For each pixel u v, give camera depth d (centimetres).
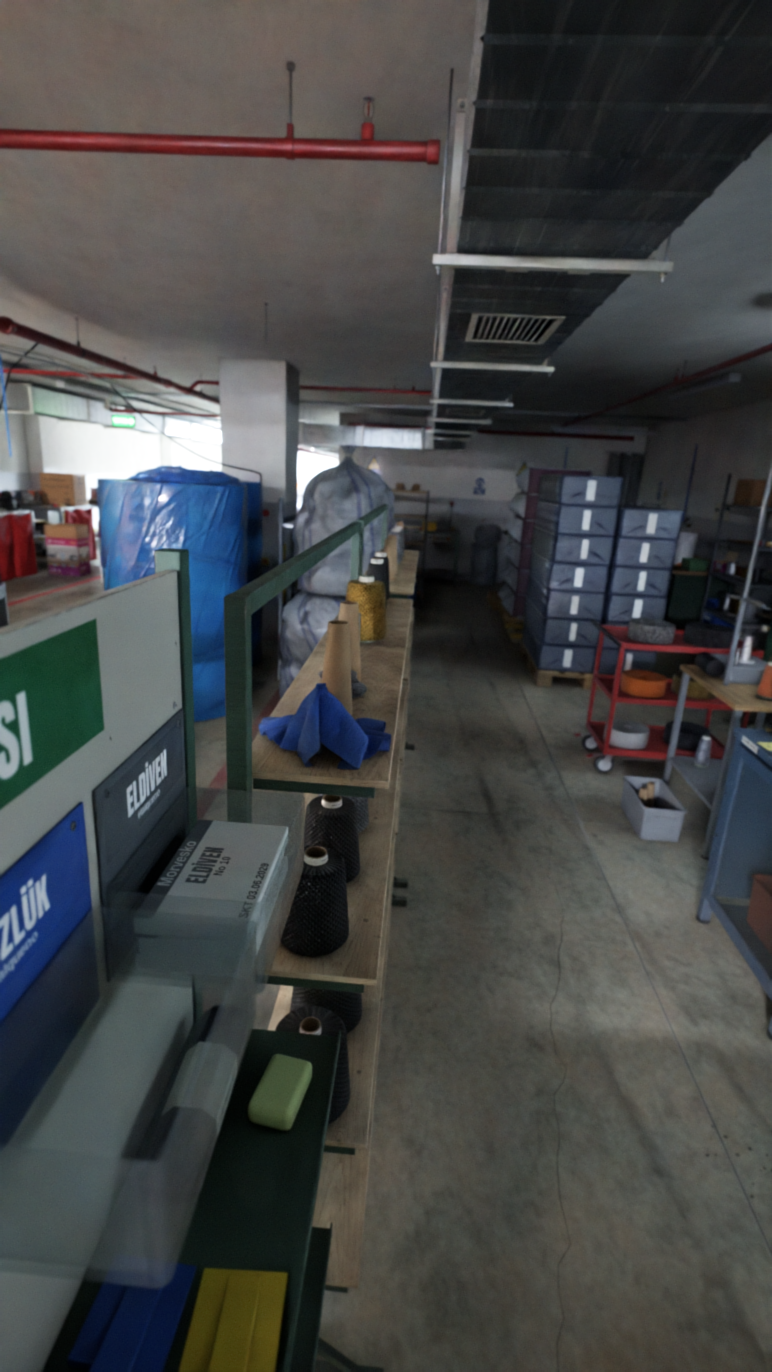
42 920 51.2
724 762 316.5
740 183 224.1
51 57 174.4
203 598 450.6
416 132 201.4
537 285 208.8
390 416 1130.6
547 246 172.8
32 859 49.2
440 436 975.9
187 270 356.3
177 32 161.4
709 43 92.2
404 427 1108.7
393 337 499.3
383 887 132.3
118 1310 60.9
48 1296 57.3
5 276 389.3
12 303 457.3
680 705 375.2
